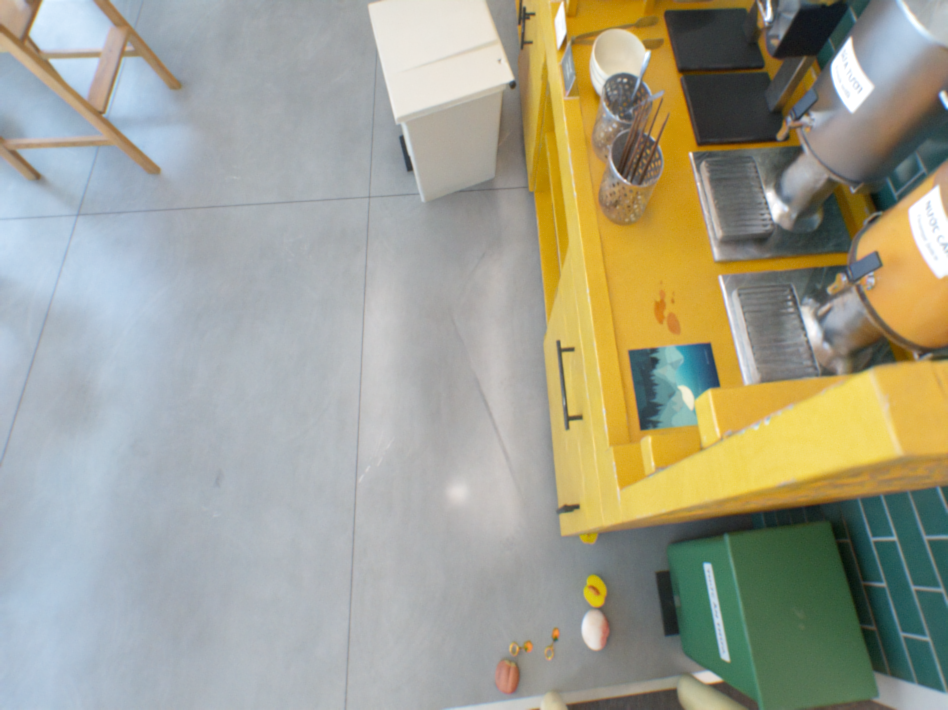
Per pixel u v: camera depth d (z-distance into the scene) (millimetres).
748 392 470
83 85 2189
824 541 1152
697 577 1344
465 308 1877
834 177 875
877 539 1116
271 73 2266
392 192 2055
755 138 1131
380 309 1859
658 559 1582
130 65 2245
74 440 1635
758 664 1054
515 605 1516
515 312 1880
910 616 1037
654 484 633
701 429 488
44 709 1370
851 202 1085
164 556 1521
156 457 1627
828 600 1106
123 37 1915
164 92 2196
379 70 2302
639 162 999
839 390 299
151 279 1861
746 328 943
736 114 1153
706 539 1292
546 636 1489
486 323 1858
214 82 2231
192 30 2343
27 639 1428
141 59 2261
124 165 2044
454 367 1789
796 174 990
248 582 1505
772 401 468
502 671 1398
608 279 997
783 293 965
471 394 1755
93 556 1513
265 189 2032
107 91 1814
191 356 1758
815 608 1099
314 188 2045
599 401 912
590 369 978
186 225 1953
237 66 2273
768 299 980
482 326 1853
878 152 806
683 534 1614
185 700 1392
